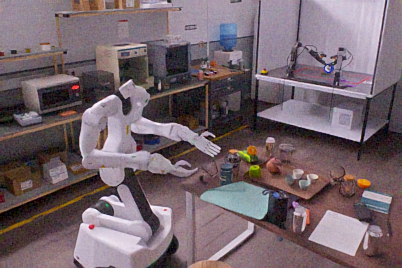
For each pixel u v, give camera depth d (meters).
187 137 2.324
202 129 4.686
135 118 2.428
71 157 3.900
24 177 3.164
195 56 5.345
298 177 2.222
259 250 2.736
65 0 3.703
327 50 5.170
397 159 4.198
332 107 5.498
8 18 3.344
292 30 5.283
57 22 3.630
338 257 1.573
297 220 1.688
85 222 2.411
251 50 6.348
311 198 2.028
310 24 5.227
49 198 3.426
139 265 2.194
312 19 5.189
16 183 3.118
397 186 3.613
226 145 4.602
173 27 4.886
